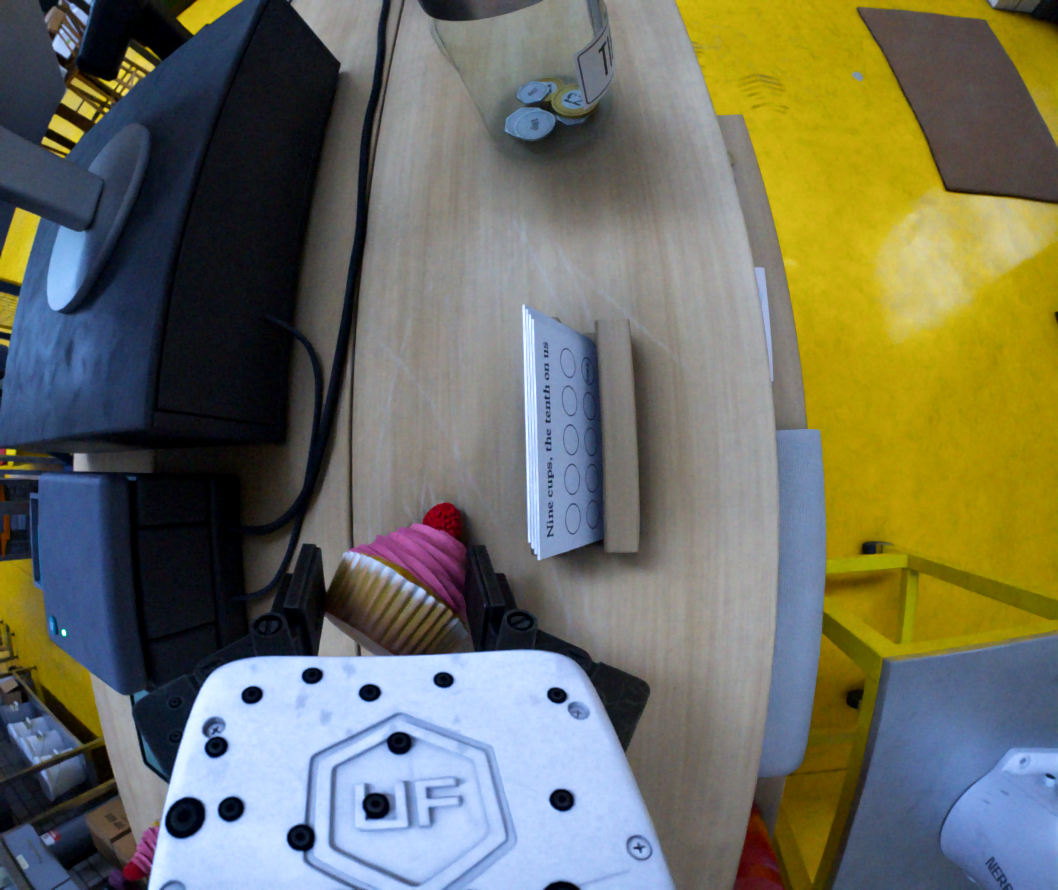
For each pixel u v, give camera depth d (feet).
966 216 2.685
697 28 3.574
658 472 0.626
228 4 7.046
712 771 0.551
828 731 2.279
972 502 2.584
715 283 0.621
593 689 0.321
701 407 0.615
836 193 3.104
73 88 4.919
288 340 0.816
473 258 0.740
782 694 1.182
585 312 0.676
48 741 5.081
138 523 0.608
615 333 0.575
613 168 0.682
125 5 0.682
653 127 0.667
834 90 3.114
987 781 0.759
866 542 2.830
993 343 2.589
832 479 3.004
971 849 0.663
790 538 1.235
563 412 0.534
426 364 0.746
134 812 1.008
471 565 0.535
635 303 0.655
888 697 0.951
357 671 0.293
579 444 0.562
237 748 0.208
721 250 0.621
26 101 0.469
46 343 0.702
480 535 0.693
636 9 0.696
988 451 2.564
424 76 0.829
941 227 2.775
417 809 0.200
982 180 2.587
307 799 0.190
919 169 2.841
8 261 10.867
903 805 0.865
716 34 3.507
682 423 0.621
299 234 0.831
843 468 2.983
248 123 0.646
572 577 0.647
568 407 0.545
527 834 0.192
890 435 2.876
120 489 0.575
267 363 0.759
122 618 0.543
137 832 1.007
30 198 0.485
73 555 0.570
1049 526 2.285
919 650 0.993
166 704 0.271
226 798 0.173
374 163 0.836
